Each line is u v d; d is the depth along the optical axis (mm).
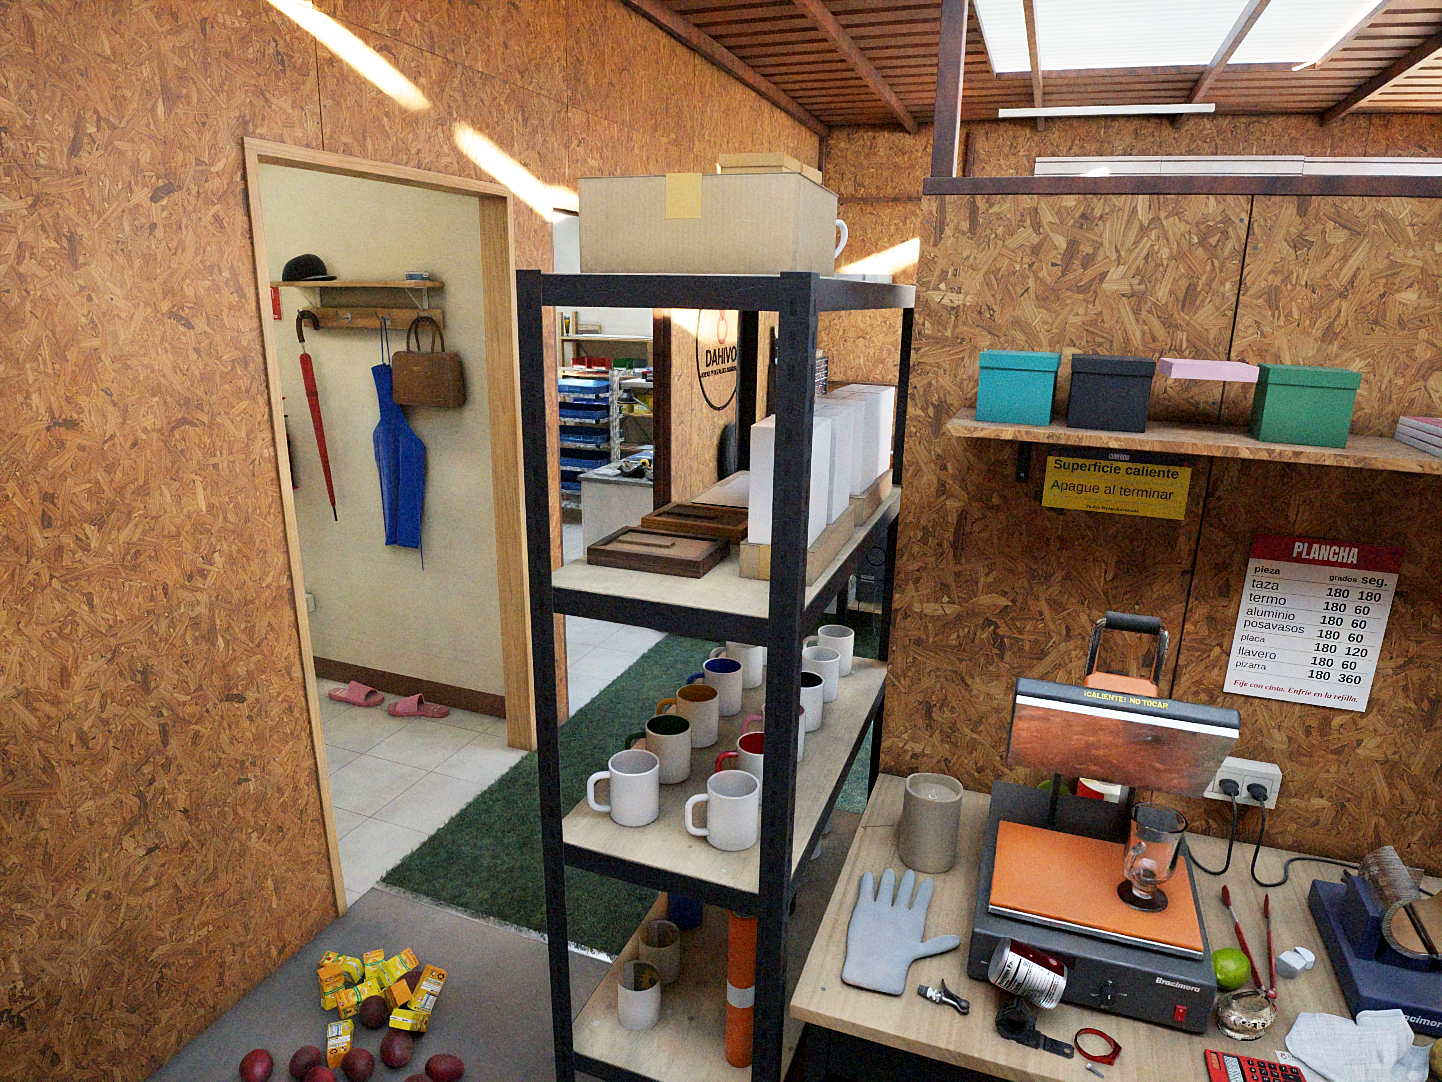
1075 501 1556
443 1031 2112
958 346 1564
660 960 1590
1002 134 5890
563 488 6617
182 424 1866
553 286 1105
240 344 1981
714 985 1609
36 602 1613
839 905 1427
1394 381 1339
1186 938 1179
